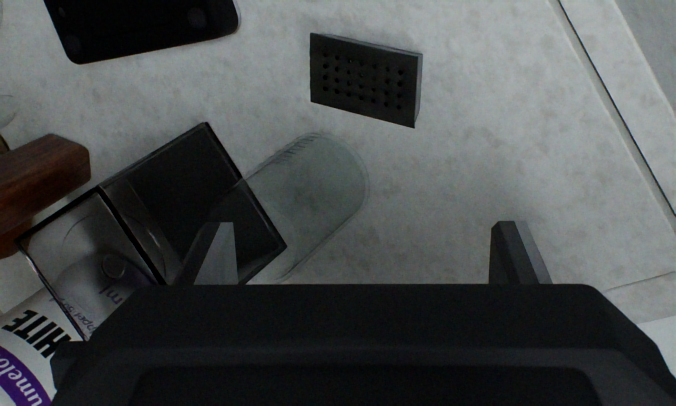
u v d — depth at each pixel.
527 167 0.375
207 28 0.407
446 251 0.416
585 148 0.359
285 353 0.167
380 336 0.169
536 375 0.162
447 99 0.381
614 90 0.346
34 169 0.487
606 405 0.167
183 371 0.166
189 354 0.167
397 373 0.163
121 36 0.436
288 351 0.167
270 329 0.172
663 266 0.364
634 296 0.377
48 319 0.489
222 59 0.434
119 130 0.494
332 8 0.390
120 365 0.167
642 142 0.349
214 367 0.166
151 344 0.169
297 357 0.166
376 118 0.389
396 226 0.425
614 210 0.364
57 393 0.179
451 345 0.166
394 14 0.376
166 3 0.413
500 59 0.360
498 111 0.371
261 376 0.164
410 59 0.368
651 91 0.339
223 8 0.405
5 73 0.522
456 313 0.175
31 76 0.511
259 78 0.428
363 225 0.435
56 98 0.509
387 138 0.405
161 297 0.183
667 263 0.363
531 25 0.348
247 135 0.448
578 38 0.349
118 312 0.186
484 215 0.397
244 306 0.179
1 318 0.494
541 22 0.345
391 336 0.169
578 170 0.364
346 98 0.393
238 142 0.453
